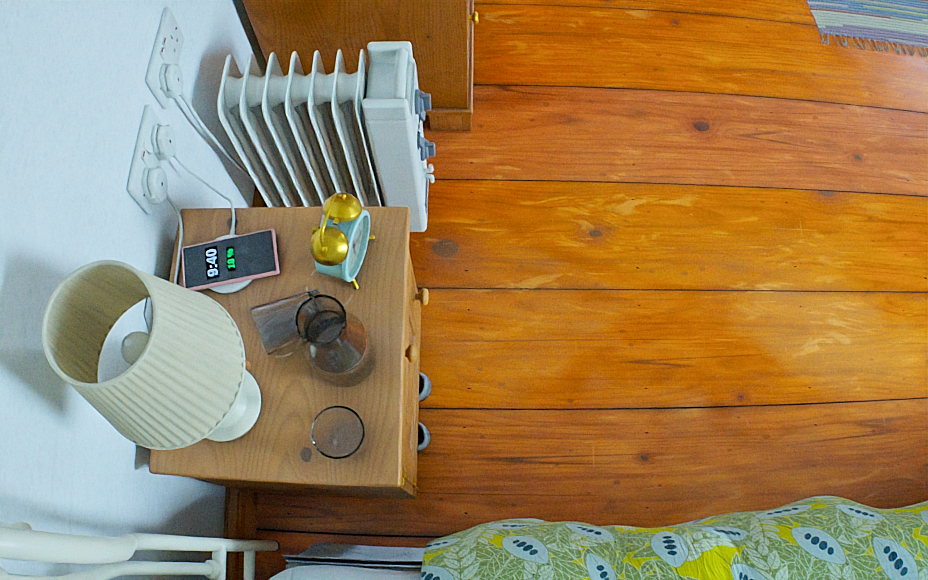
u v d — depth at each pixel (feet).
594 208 5.994
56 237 2.657
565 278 5.799
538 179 6.079
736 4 6.737
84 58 2.782
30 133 2.421
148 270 3.574
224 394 2.618
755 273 5.818
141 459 3.438
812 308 5.721
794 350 5.607
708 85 6.407
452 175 6.089
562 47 6.521
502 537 3.318
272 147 4.712
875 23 6.704
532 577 2.970
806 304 5.732
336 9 4.744
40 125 2.487
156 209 3.657
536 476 5.306
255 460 3.341
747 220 5.970
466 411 5.461
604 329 5.666
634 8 6.687
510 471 5.318
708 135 6.233
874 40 6.632
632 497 5.251
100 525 2.948
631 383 5.529
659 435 5.399
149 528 3.474
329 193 5.342
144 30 3.352
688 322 5.684
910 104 6.404
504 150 6.166
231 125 4.242
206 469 3.322
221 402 2.624
